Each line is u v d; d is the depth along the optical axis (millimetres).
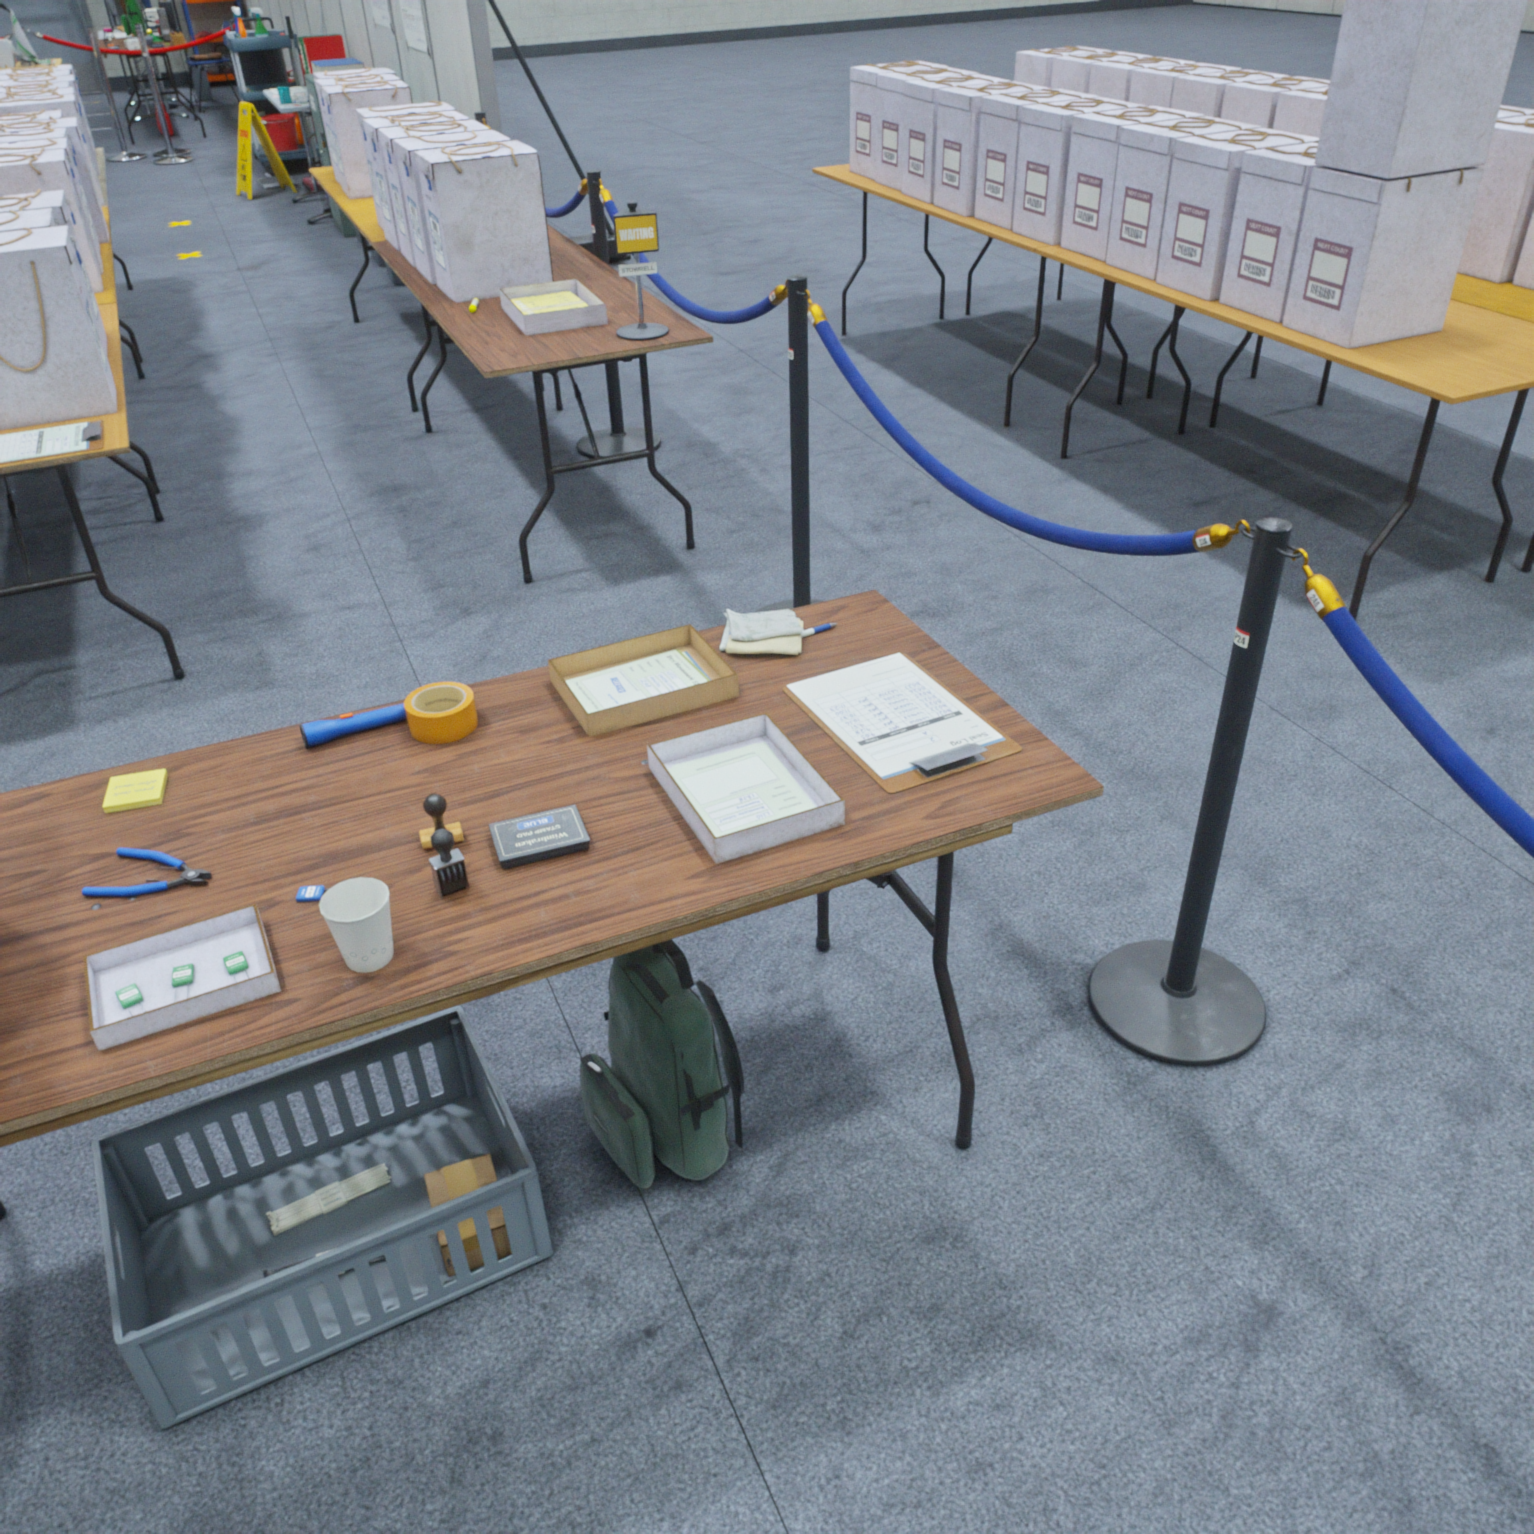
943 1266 2053
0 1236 2156
